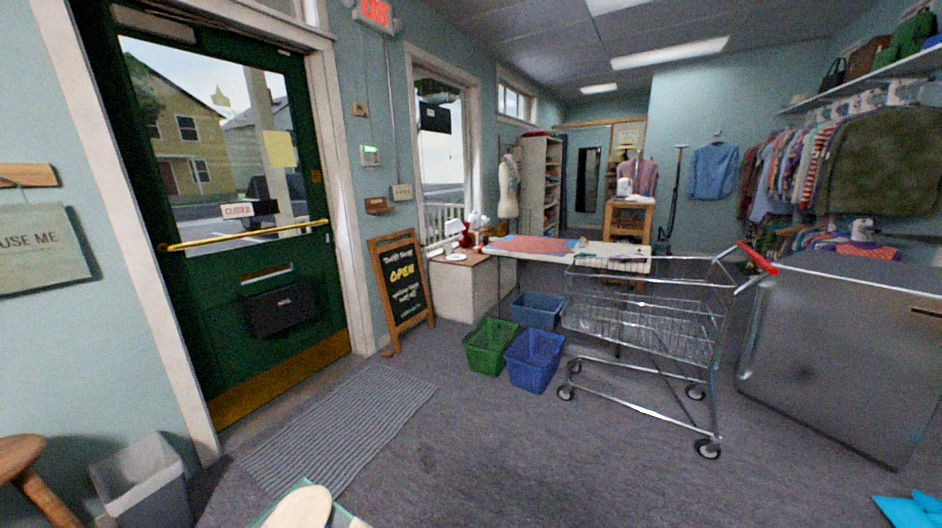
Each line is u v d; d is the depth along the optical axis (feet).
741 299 9.996
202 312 4.943
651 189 12.881
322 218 6.533
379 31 6.619
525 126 14.688
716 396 5.875
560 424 5.349
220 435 5.326
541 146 13.763
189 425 4.496
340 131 6.103
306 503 1.228
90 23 3.643
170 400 4.309
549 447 4.915
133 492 3.347
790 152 8.113
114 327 3.763
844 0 8.268
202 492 4.384
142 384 4.040
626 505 4.038
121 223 3.686
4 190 3.016
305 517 1.176
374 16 6.354
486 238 10.362
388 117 7.207
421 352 7.626
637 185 13.212
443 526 3.867
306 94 5.957
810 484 4.226
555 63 12.489
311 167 6.211
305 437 5.229
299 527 1.144
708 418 5.374
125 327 3.845
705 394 5.672
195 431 4.568
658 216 14.796
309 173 6.189
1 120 2.960
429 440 5.114
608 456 4.729
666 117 13.652
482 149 11.336
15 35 2.974
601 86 16.242
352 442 5.101
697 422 5.298
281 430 5.372
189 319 4.775
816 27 9.895
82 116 3.347
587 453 4.790
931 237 5.671
